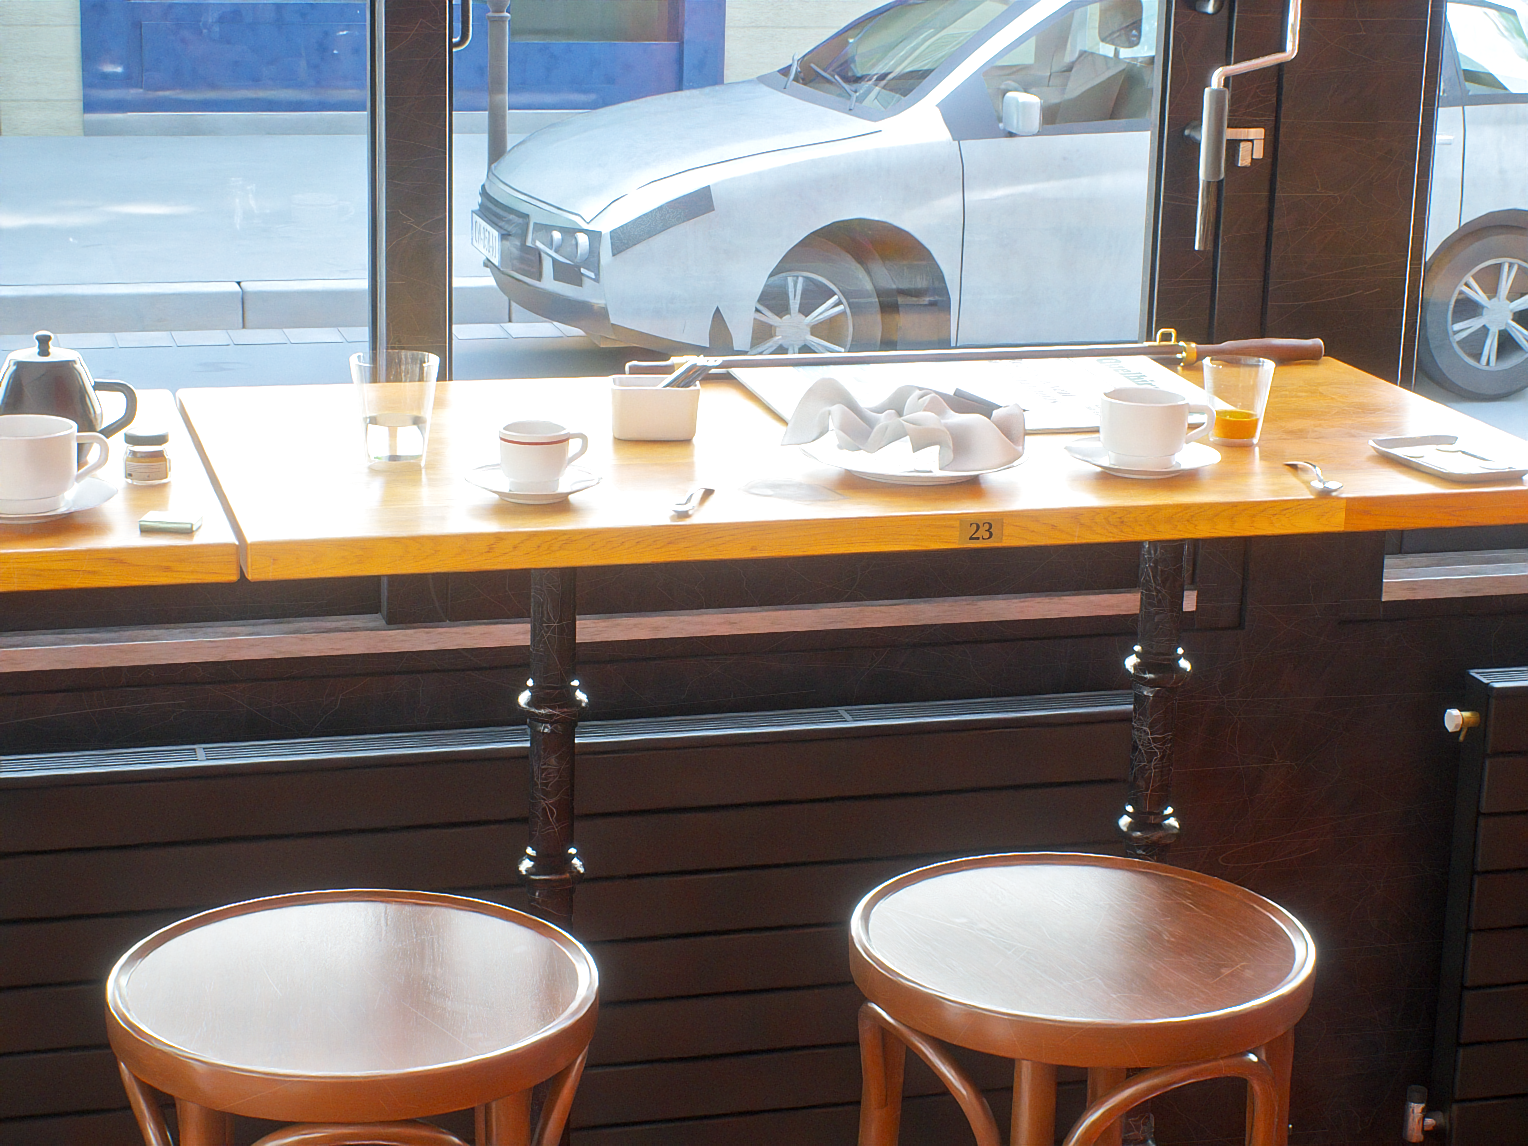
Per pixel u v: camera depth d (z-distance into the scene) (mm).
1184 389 3128
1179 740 3601
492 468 2683
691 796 3351
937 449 2839
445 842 3287
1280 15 3412
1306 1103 3779
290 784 3224
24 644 3259
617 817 3335
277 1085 2227
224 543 2472
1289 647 3609
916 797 3426
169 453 2675
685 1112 3448
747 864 3390
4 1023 3206
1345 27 3426
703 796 3355
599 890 3350
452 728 3354
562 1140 3013
